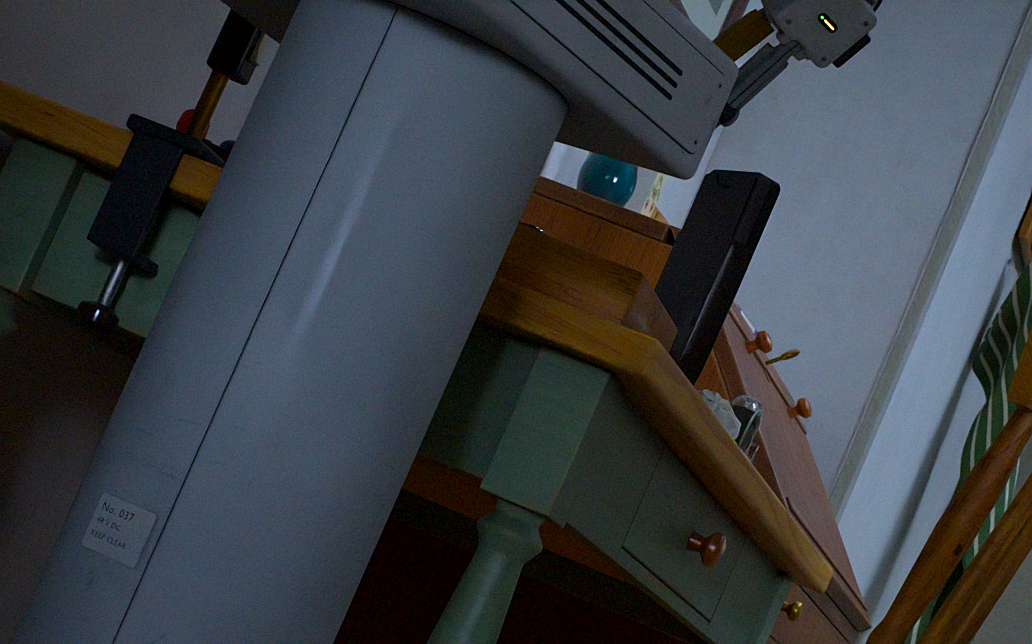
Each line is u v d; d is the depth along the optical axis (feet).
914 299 13.948
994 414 16.193
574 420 6.808
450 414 6.938
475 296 5.656
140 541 5.405
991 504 7.594
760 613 9.880
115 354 8.695
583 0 5.505
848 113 14.178
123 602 5.392
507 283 6.808
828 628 12.527
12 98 7.173
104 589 5.413
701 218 7.801
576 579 10.087
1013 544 8.147
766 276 14.090
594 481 7.167
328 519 5.480
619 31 5.626
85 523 5.501
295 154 5.521
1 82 7.195
